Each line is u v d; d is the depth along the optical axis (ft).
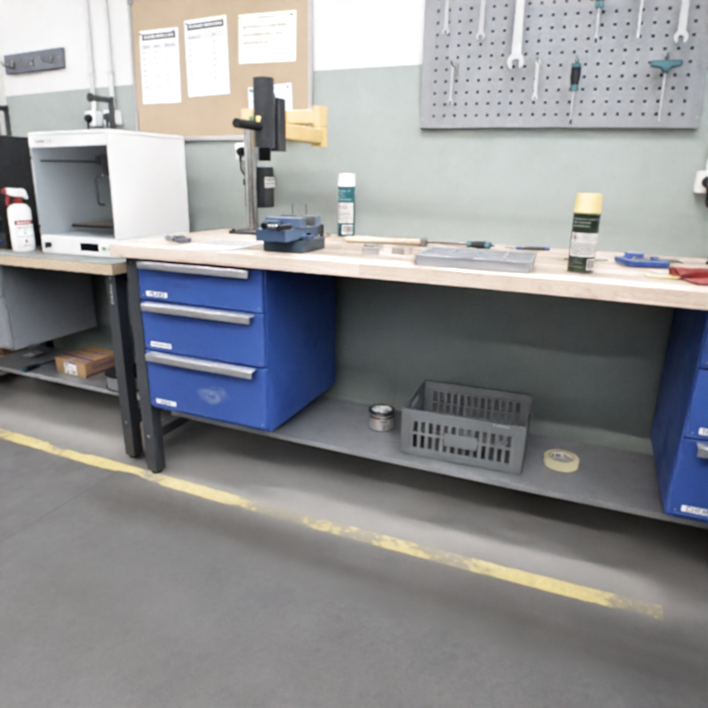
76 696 3.982
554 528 6.090
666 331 6.231
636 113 5.710
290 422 7.081
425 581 5.266
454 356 7.313
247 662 4.333
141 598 4.973
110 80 8.193
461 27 6.143
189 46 7.563
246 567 5.416
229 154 7.817
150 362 6.548
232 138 7.672
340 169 7.238
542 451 6.417
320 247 5.884
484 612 4.881
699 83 5.419
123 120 8.374
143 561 5.460
